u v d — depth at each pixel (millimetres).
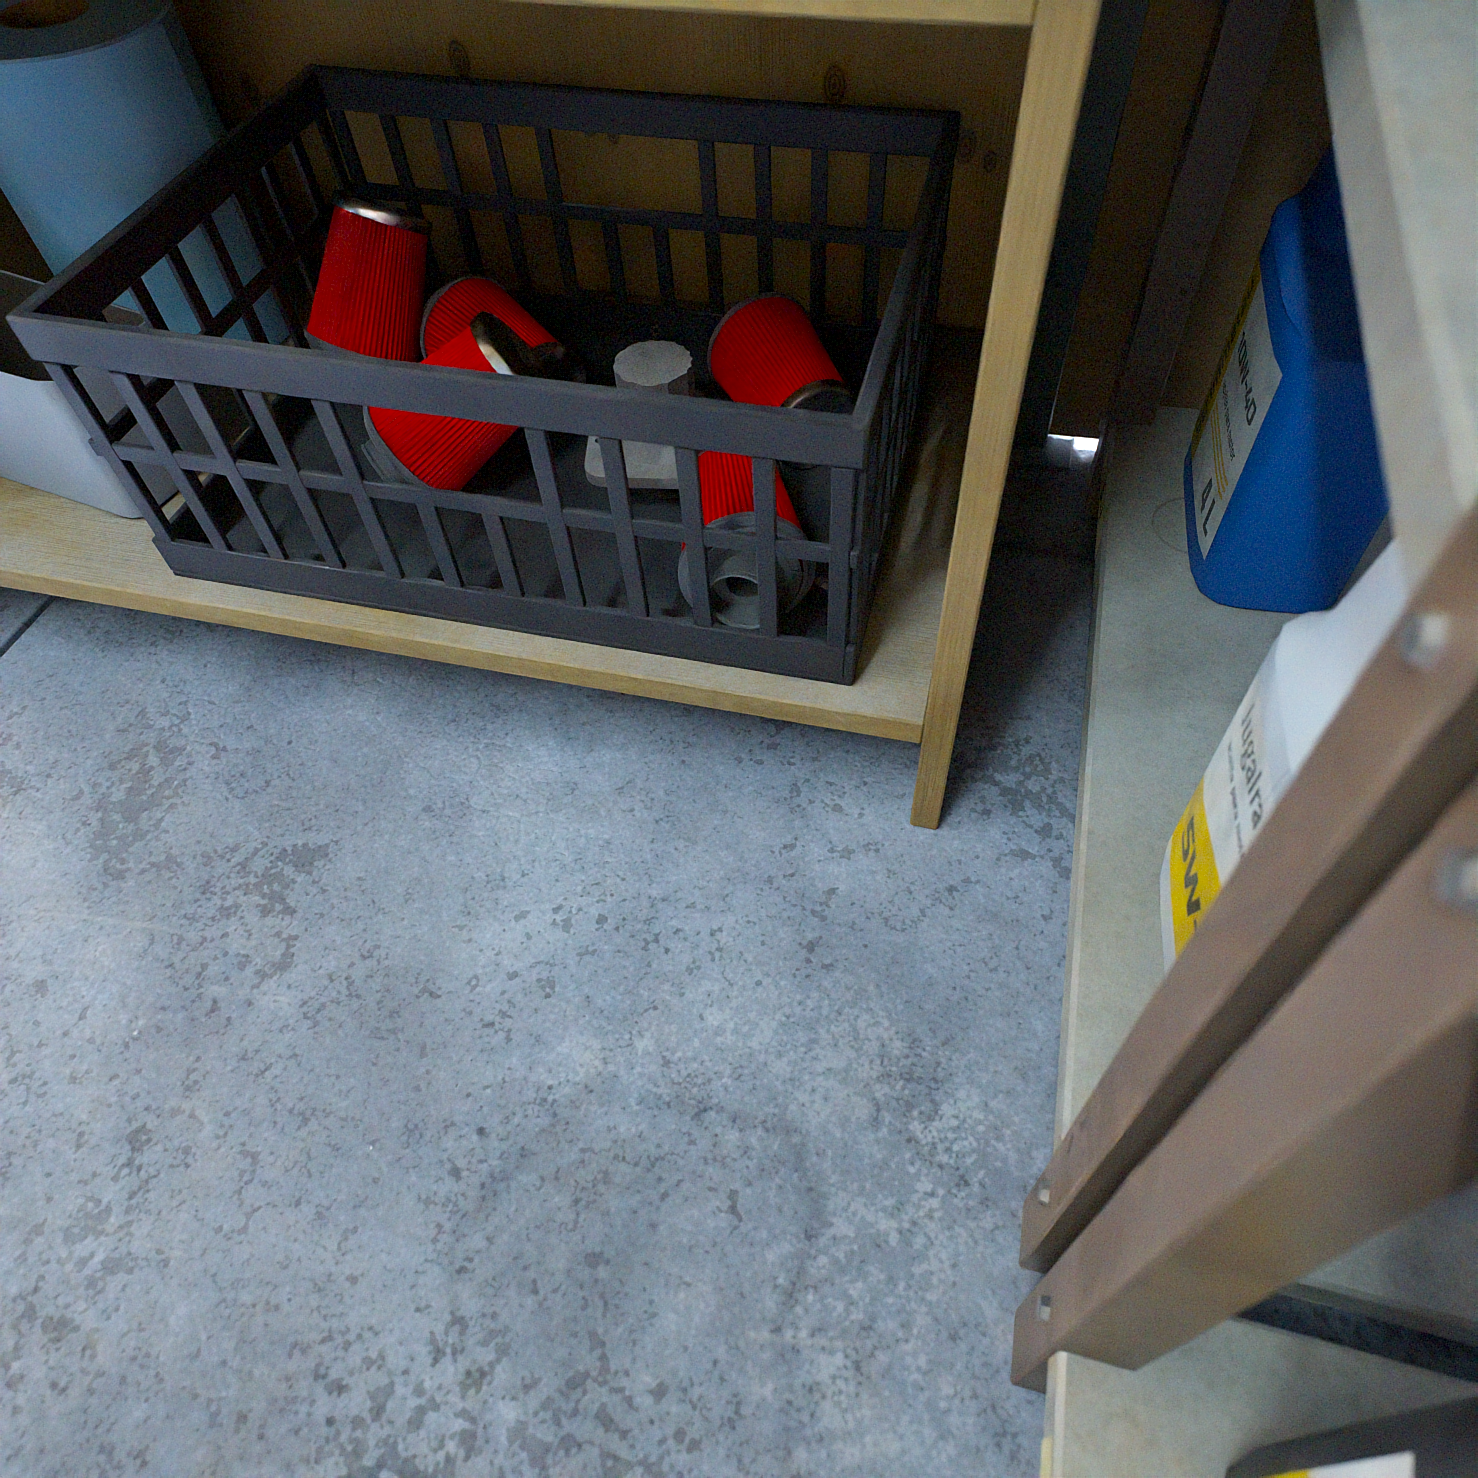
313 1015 686
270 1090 657
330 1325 577
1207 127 695
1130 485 823
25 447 789
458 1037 672
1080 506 960
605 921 719
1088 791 650
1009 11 360
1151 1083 358
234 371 599
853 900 721
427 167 941
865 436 529
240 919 731
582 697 843
